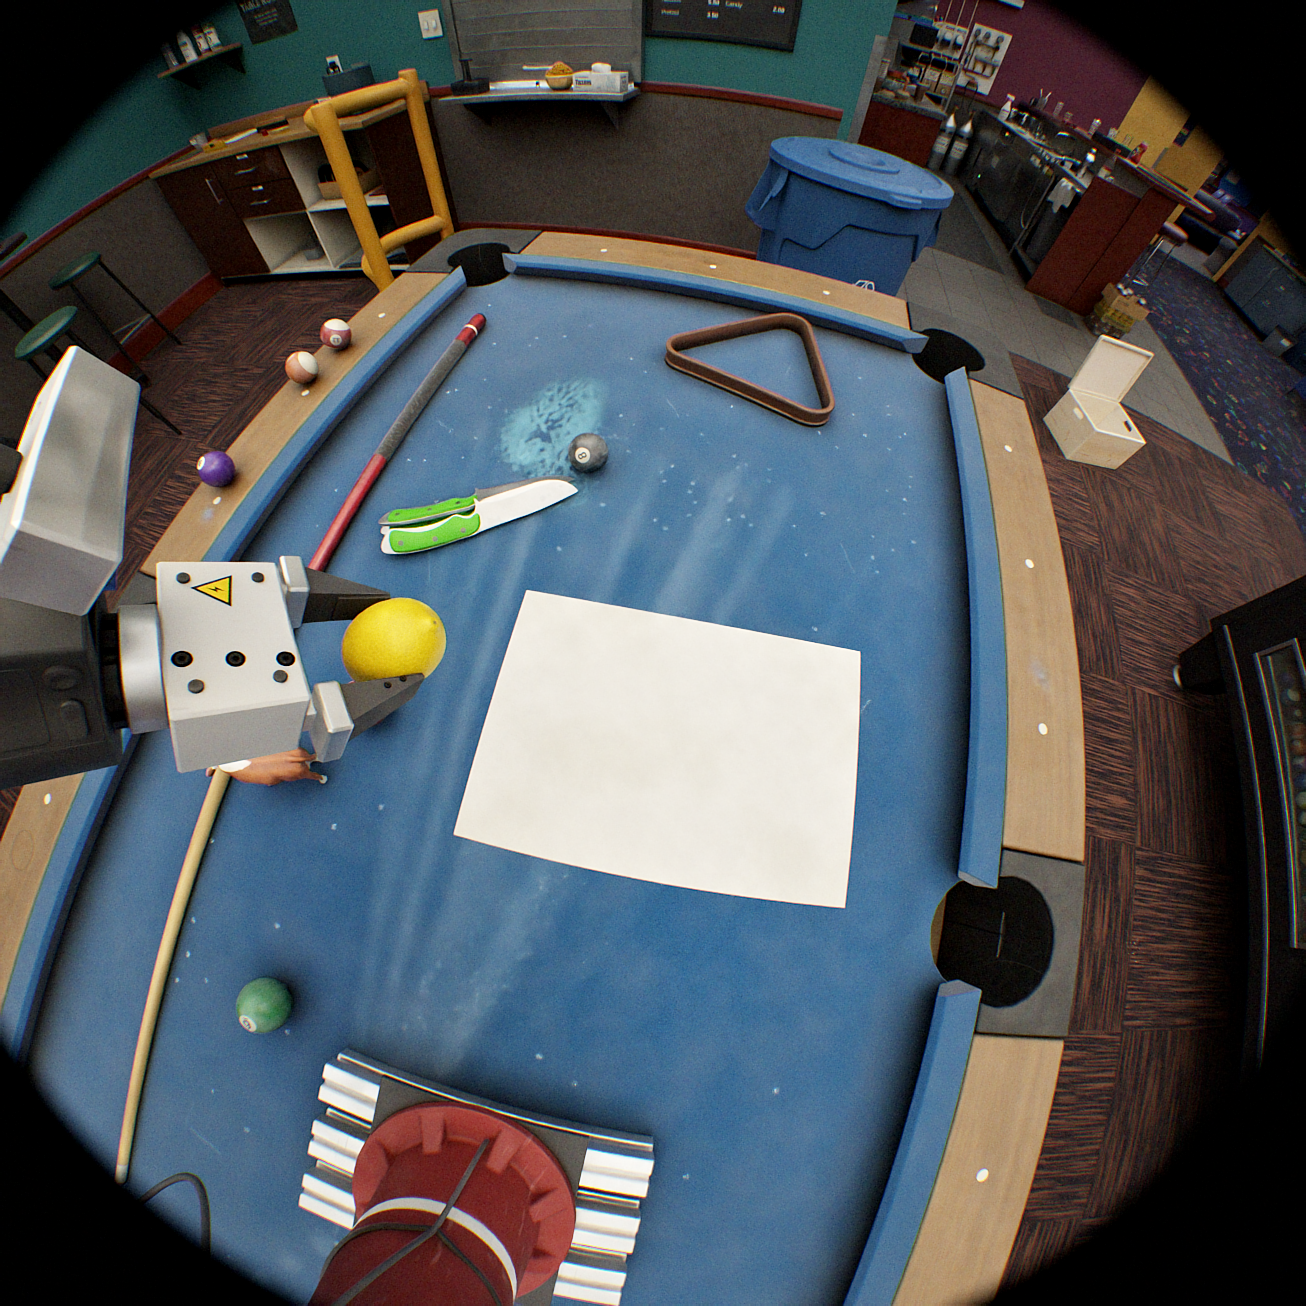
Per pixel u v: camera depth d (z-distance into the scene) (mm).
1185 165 3081
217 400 1841
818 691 508
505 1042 359
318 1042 343
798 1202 292
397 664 226
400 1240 170
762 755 479
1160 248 4181
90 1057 291
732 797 461
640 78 1427
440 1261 162
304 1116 308
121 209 1555
